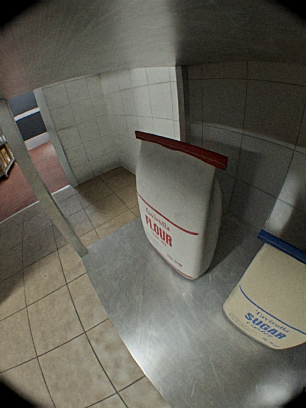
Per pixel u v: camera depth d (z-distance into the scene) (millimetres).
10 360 398
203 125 661
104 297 502
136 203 1246
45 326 572
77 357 474
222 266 547
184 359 332
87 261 626
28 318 593
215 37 178
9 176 2353
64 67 232
